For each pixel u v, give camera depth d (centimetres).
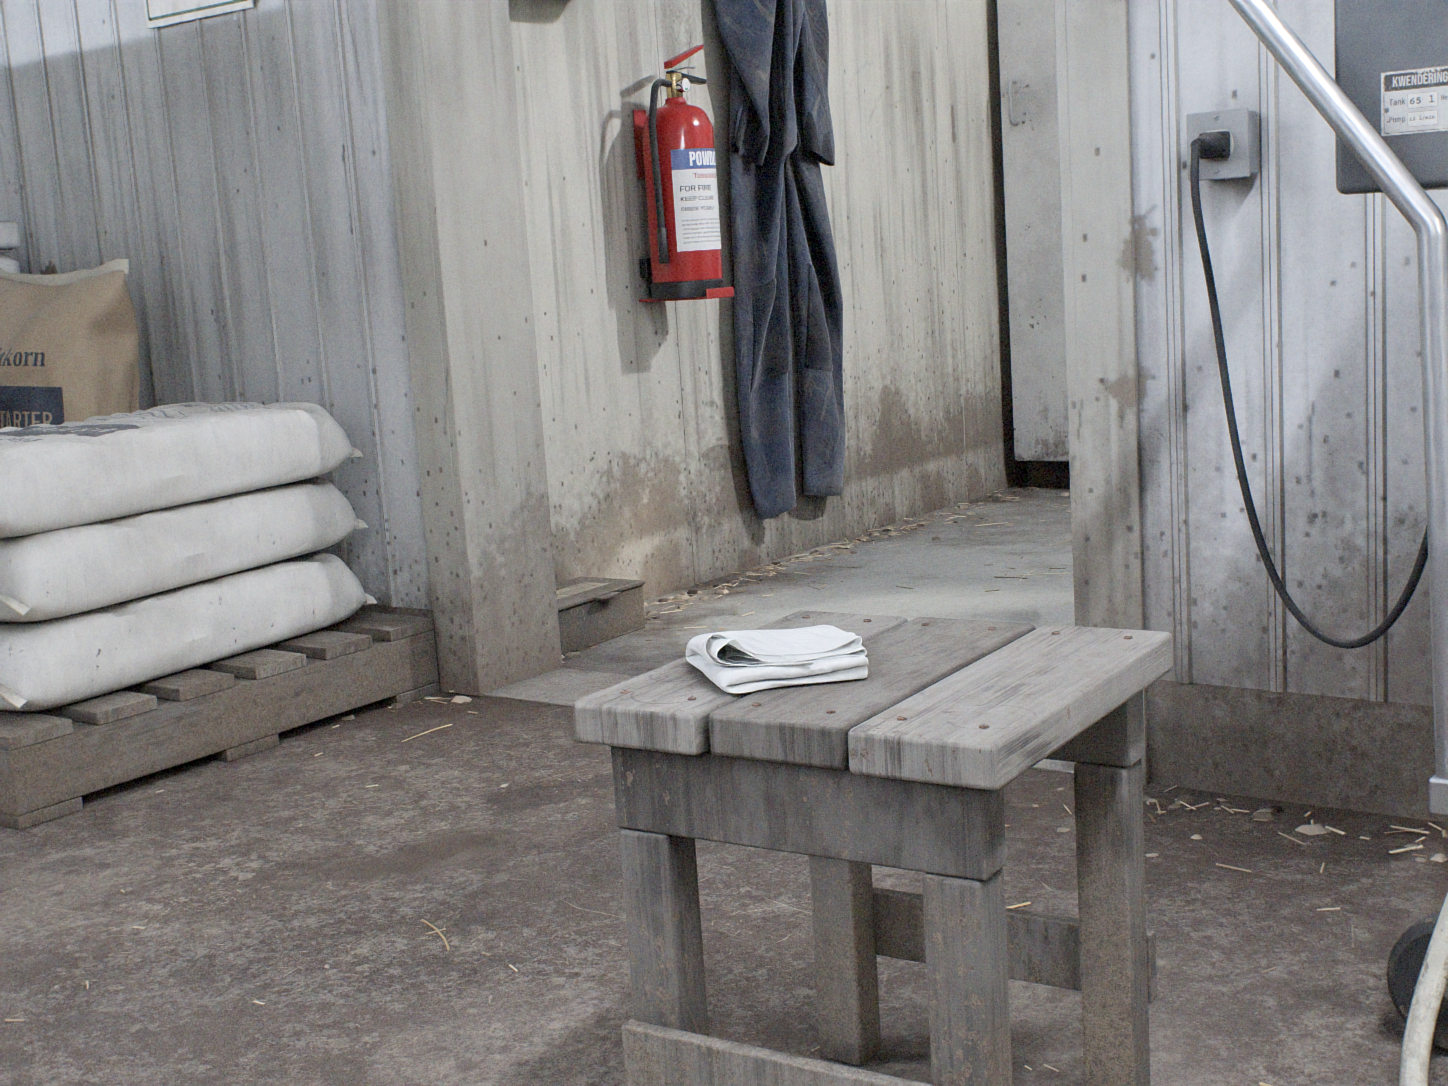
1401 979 153.7
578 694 298.2
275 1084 162.5
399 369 302.6
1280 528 215.9
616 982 180.2
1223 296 215.6
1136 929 143.0
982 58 481.8
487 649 303.7
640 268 369.9
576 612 331.8
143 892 216.3
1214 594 222.7
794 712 124.3
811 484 414.8
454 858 221.1
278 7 305.1
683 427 385.0
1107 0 216.6
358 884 214.1
